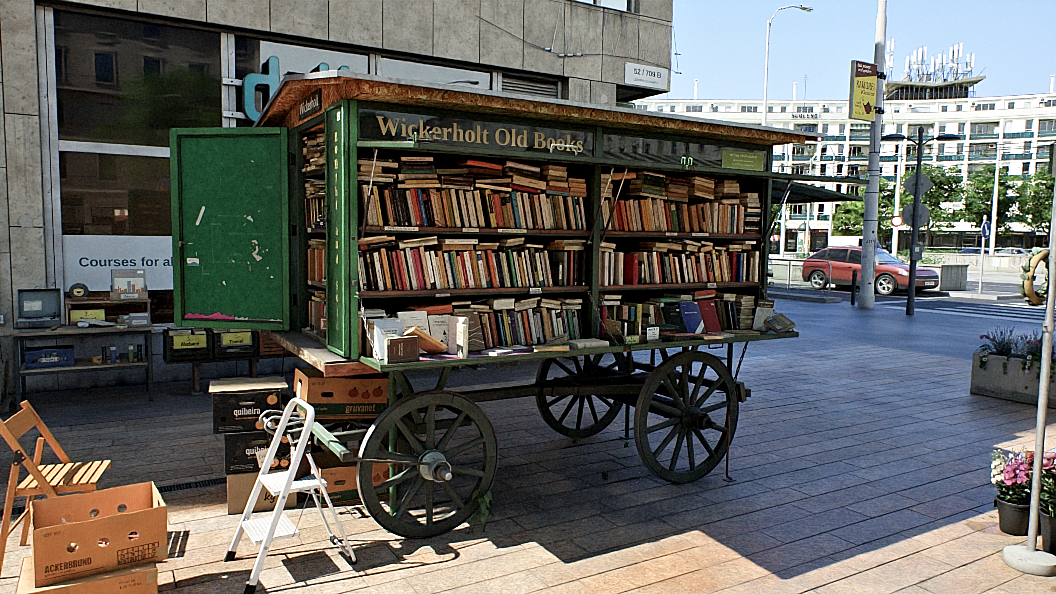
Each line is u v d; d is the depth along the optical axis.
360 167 3.765
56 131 7.759
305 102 4.360
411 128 3.834
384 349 3.595
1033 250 3.787
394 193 3.858
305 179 4.665
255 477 4.485
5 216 7.432
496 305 4.205
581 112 4.108
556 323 4.438
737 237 5.160
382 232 3.828
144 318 7.300
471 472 4.268
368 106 3.702
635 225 4.706
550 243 4.584
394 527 4.041
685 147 4.810
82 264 8.019
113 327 7.252
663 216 4.818
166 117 8.406
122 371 8.073
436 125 3.905
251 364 8.026
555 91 10.911
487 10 9.988
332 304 3.934
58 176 7.801
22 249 7.527
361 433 4.340
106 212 11.236
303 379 4.436
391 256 3.898
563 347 4.002
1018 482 4.261
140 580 3.150
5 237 7.446
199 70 8.542
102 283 8.131
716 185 5.149
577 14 10.682
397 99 3.654
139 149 8.171
